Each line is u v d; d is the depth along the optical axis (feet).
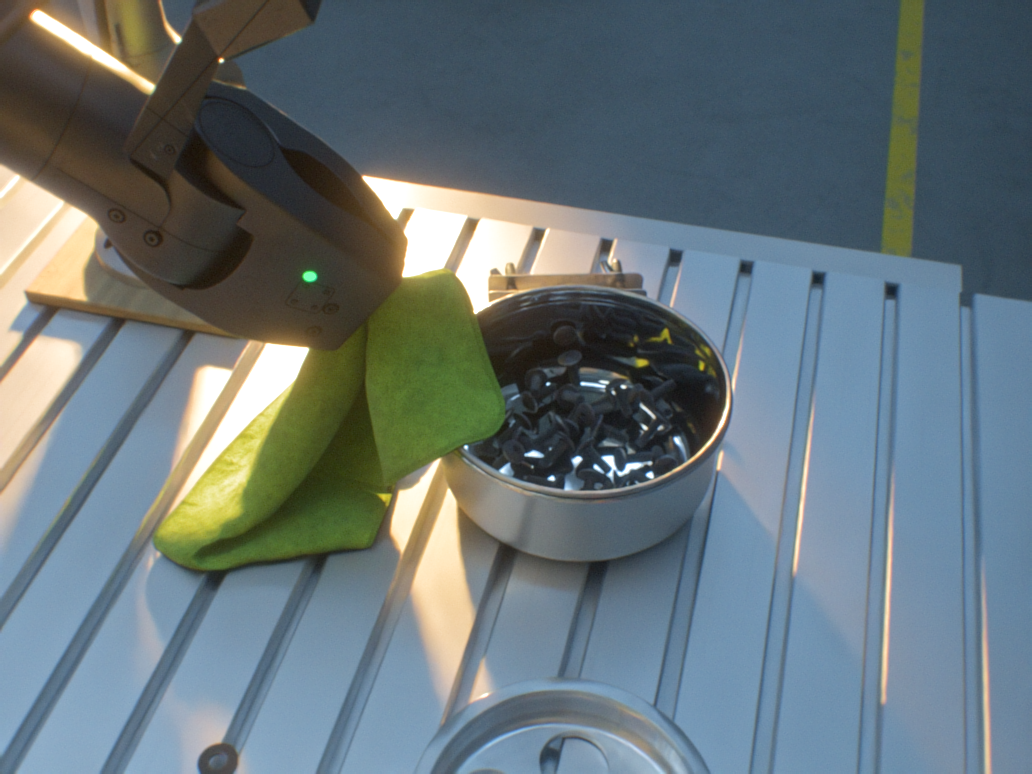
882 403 2.419
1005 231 6.980
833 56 8.406
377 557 2.098
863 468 2.243
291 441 2.045
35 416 2.341
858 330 2.516
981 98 8.014
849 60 8.367
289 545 2.076
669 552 2.105
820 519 2.157
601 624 1.999
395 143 7.634
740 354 2.464
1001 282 6.652
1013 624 1.997
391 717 1.877
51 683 1.930
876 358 2.455
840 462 2.254
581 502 1.916
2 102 1.630
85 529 2.142
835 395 2.380
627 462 2.218
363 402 2.276
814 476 2.229
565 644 1.971
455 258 2.739
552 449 2.235
